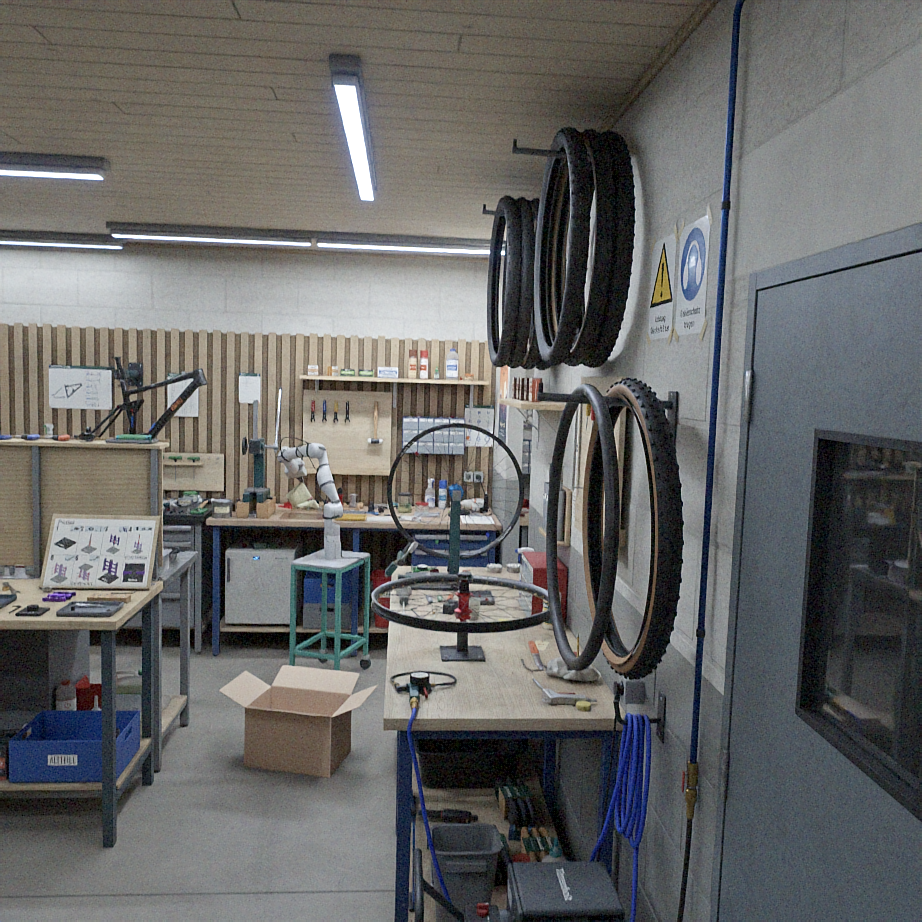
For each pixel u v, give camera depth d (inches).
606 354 101.67
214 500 211.22
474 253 228.47
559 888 82.88
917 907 42.18
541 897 81.34
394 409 235.76
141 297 229.87
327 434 233.49
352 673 165.07
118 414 220.83
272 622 214.93
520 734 94.61
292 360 233.08
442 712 93.93
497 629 102.04
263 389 233.07
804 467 55.14
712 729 69.55
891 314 45.72
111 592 136.82
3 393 227.31
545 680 105.05
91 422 229.78
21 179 155.50
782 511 58.15
